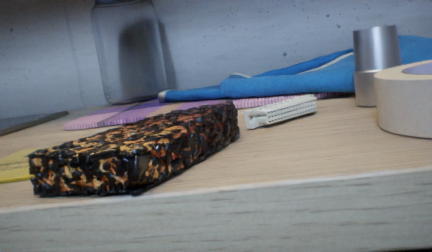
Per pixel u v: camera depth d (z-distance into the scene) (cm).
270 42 59.8
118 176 19.7
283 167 20.5
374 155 20.2
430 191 17.9
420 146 20.6
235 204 19.1
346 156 20.7
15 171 27.0
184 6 60.6
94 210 20.0
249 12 59.6
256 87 41.2
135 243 19.9
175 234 19.6
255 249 19.2
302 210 18.7
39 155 21.1
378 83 24.0
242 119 34.6
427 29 56.9
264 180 19.1
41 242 20.6
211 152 24.6
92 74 63.7
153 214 19.6
